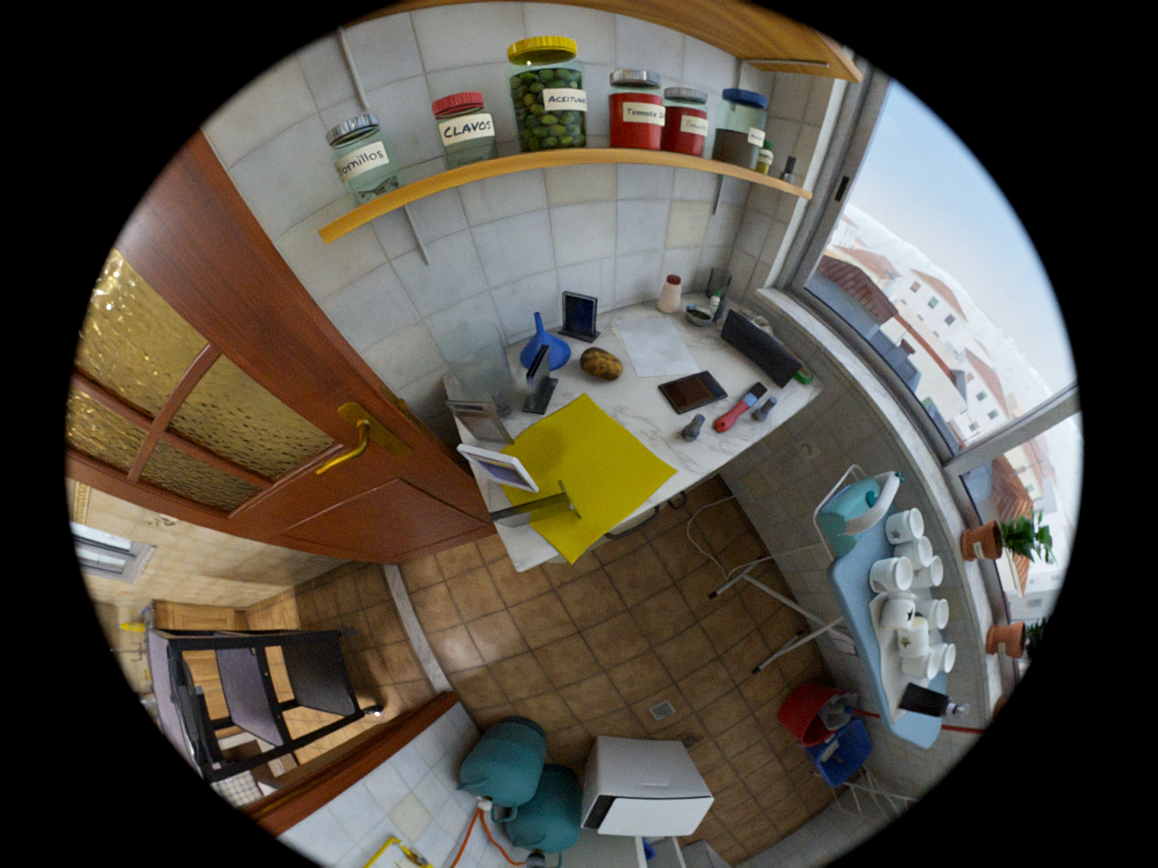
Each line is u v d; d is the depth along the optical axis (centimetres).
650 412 51.1
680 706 81.6
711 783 51.4
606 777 46.1
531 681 93.7
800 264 49.4
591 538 41.5
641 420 50.5
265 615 96.8
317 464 37.4
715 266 64.0
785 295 57.4
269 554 71.6
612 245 48.4
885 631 25.0
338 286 29.3
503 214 33.7
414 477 55.8
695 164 19.3
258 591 89.3
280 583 97.5
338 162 9.6
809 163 20.6
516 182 28.8
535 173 28.3
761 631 94.2
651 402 52.1
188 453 15.9
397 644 100.6
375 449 42.1
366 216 13.7
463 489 71.0
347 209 19.6
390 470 49.6
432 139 16.5
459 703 85.9
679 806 29.1
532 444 49.5
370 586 115.3
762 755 55.0
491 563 121.7
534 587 115.8
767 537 111.3
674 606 107.0
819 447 66.9
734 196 40.8
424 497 66.1
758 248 51.2
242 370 16.5
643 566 117.2
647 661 95.6
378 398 33.4
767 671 82.7
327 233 12.7
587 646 101.6
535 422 51.7
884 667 20.5
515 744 59.5
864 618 28.4
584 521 42.8
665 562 117.1
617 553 121.0
